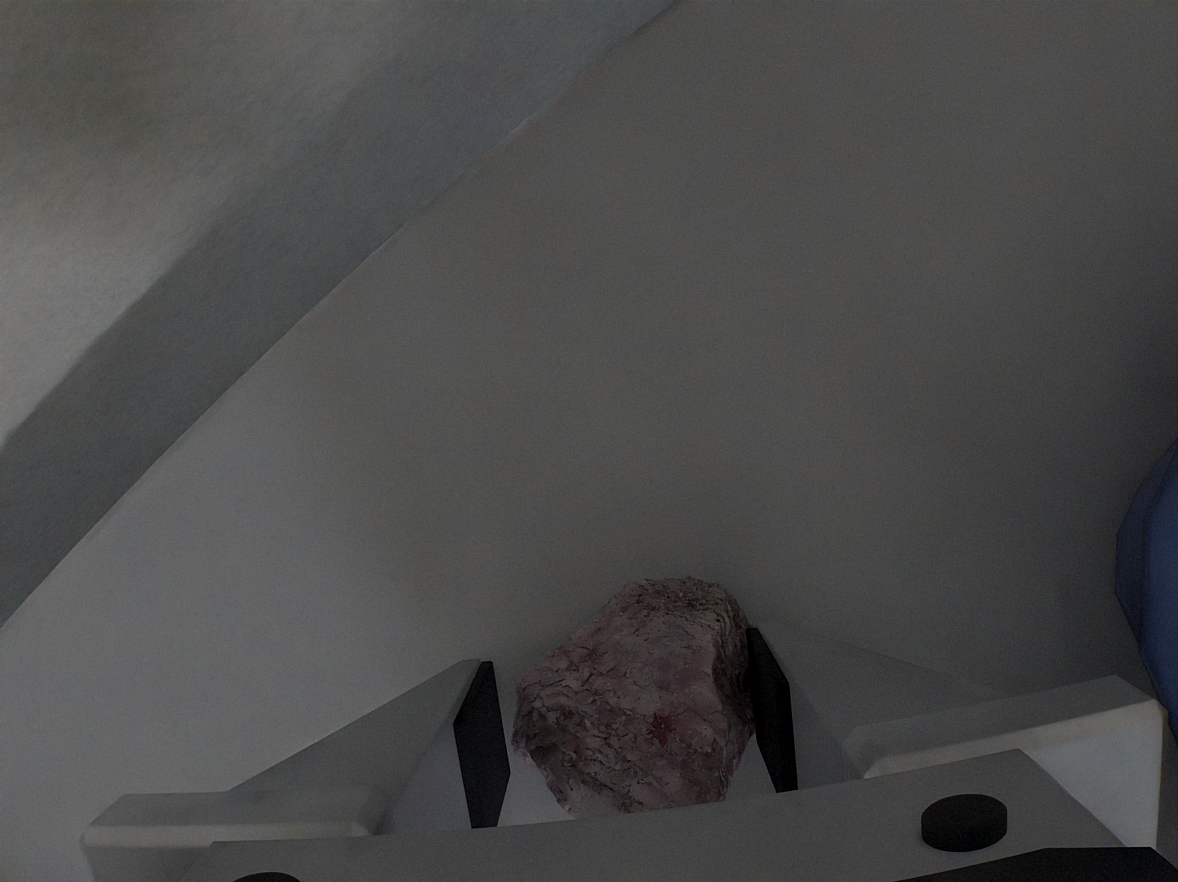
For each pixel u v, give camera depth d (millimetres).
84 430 221
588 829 76
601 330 177
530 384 178
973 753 85
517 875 70
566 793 154
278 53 160
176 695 179
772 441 175
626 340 177
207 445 180
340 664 178
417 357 179
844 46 177
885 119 176
